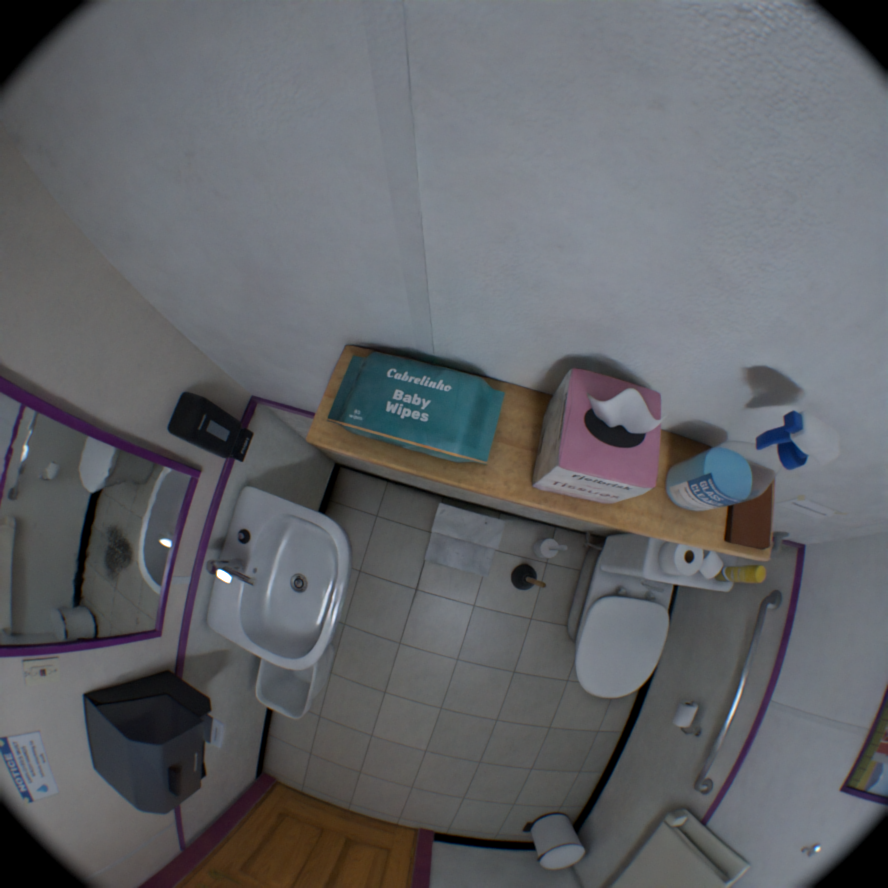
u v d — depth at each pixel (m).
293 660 0.893
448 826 1.284
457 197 0.233
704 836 0.454
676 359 0.328
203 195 0.254
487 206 0.234
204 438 0.716
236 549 0.986
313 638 1.021
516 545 1.796
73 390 0.394
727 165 0.126
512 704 1.549
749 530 0.417
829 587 0.643
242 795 1.067
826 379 0.232
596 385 0.361
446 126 0.173
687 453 0.467
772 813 0.298
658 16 0.057
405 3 0.085
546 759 1.432
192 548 0.841
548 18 0.083
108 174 0.197
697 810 0.614
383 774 1.413
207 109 0.152
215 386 0.822
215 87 0.133
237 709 1.132
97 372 0.443
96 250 0.346
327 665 1.515
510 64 0.120
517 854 1.088
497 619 1.689
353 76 0.139
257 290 0.426
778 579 0.915
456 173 0.211
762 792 0.414
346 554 0.988
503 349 0.426
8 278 0.182
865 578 0.493
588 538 1.635
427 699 1.565
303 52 0.117
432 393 0.438
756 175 0.119
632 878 0.494
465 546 1.703
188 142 0.184
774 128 0.082
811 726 0.423
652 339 0.316
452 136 0.180
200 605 0.889
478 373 0.504
